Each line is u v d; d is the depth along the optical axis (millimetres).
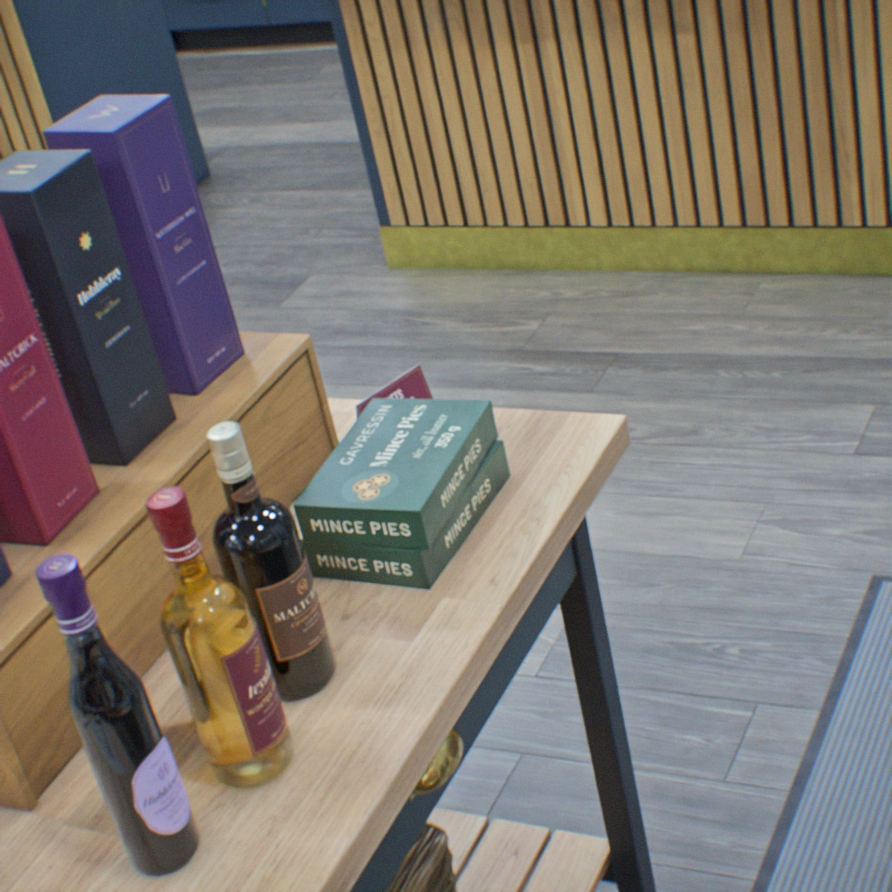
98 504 1666
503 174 4231
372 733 1529
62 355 1669
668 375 3742
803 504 3209
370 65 4231
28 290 1639
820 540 3100
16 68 4736
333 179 5226
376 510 1677
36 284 1629
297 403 1896
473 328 4140
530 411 1977
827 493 3225
